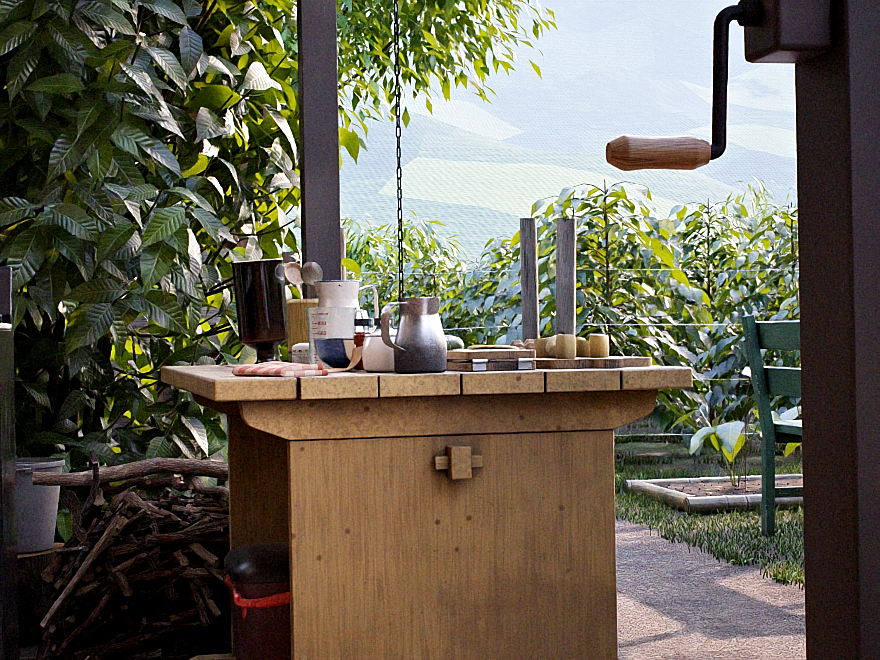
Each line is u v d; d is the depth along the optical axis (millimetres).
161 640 4221
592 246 11095
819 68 1350
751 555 6275
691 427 9569
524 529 3205
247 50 5589
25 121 4639
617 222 9908
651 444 12152
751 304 11591
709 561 6123
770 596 5316
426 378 3107
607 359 3247
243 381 3034
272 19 6097
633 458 10429
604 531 3241
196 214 4516
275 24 6098
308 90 4739
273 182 5484
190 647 4192
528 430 3201
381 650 3142
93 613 4166
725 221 12233
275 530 4122
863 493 1305
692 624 4848
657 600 5281
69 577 4253
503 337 9906
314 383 3053
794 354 10021
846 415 1314
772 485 6786
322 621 3117
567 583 3224
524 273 8569
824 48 1317
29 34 4536
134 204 4540
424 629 3161
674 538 6815
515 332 9906
